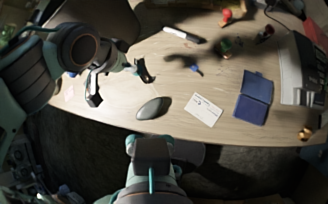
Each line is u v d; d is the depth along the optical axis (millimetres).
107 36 282
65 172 2156
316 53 97
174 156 1043
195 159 986
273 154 923
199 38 328
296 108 226
